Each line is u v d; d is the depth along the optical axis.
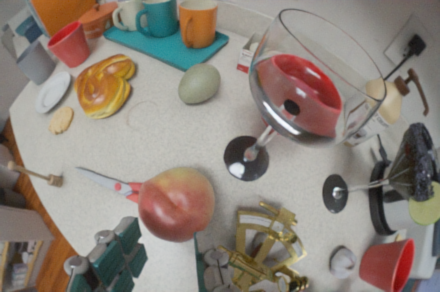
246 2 0.289
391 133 0.262
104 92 0.217
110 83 0.224
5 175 0.732
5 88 0.989
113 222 0.183
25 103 0.258
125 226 0.089
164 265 0.165
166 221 0.121
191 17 0.248
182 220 0.123
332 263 0.151
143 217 0.126
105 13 0.313
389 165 0.195
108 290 0.053
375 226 0.175
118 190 0.194
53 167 0.203
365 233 0.178
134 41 0.337
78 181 0.200
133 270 0.081
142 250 0.099
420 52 0.084
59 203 0.180
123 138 0.235
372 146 0.256
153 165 0.221
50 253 0.703
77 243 0.160
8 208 0.506
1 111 1.032
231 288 0.054
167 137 0.240
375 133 0.182
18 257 0.465
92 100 0.214
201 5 0.283
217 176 0.220
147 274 0.157
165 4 0.262
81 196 0.191
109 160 0.219
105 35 0.351
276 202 0.208
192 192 0.135
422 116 0.158
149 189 0.133
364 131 0.194
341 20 0.196
